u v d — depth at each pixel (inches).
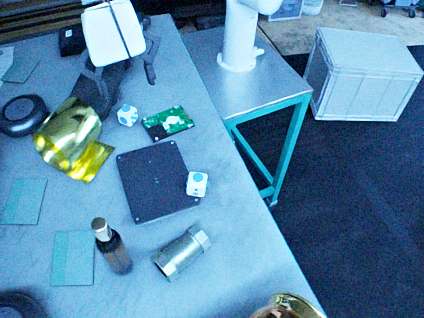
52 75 30.09
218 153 27.58
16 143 24.27
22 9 82.55
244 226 23.75
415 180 75.75
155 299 19.25
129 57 22.18
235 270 21.51
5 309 15.31
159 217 22.38
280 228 62.22
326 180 71.40
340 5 129.73
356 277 58.07
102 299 18.46
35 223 20.39
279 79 42.18
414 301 56.30
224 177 26.17
